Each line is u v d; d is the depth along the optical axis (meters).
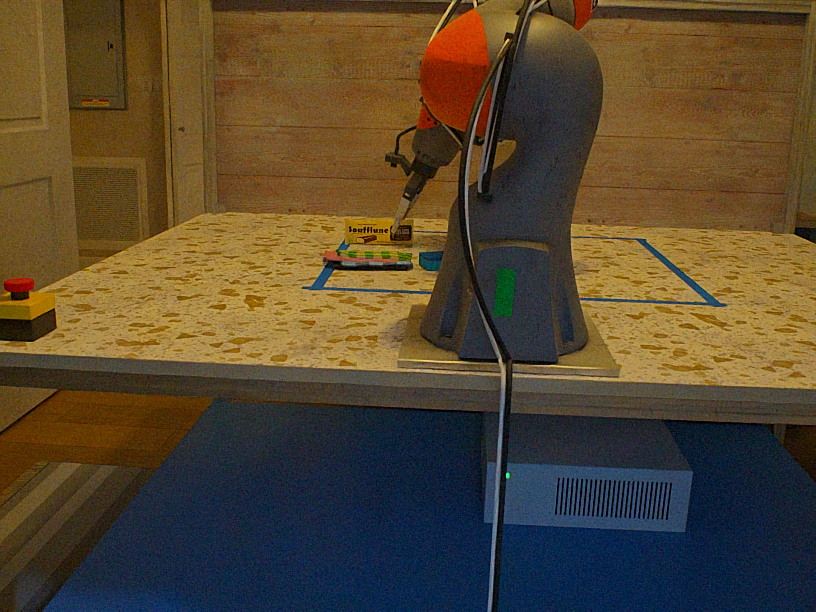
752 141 2.189
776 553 1.668
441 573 1.581
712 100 2.170
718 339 1.213
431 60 1.054
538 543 1.696
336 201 2.306
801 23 2.106
